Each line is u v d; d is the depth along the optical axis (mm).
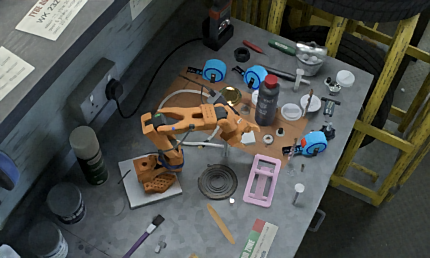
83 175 1252
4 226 1099
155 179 1216
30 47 729
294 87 1412
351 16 1412
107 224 1178
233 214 1204
